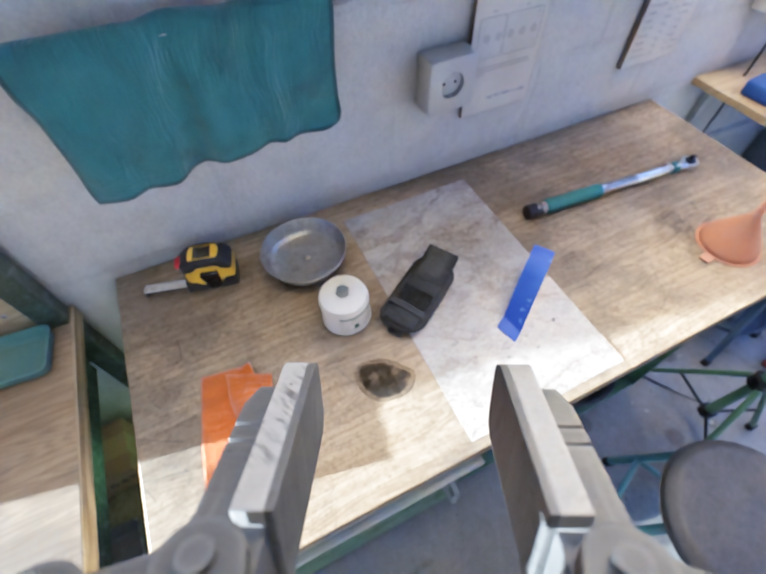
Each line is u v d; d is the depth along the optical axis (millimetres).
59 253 607
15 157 492
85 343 701
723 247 683
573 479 65
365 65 601
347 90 618
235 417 547
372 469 509
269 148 632
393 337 615
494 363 588
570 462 68
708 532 777
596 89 868
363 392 566
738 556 755
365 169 749
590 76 830
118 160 468
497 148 868
